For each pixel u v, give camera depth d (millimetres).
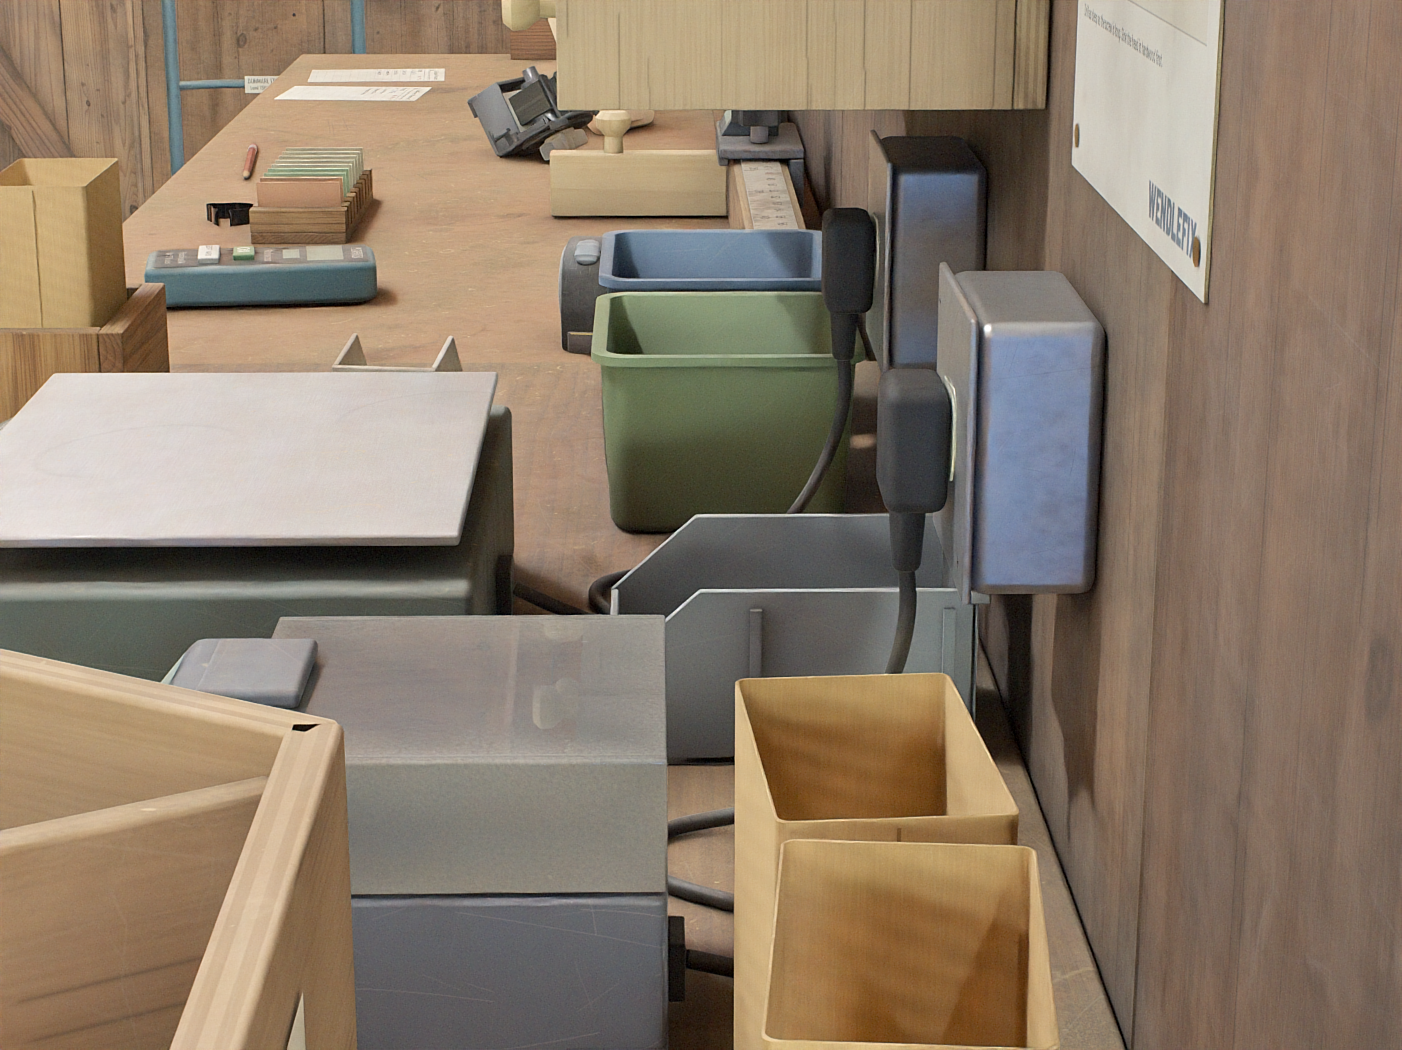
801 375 1189
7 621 907
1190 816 663
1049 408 782
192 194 2207
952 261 1063
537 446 1363
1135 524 737
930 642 935
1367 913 498
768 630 932
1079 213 832
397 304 1791
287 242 1998
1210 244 634
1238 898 608
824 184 2089
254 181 2270
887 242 1059
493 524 1021
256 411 1074
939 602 931
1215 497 631
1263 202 580
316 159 2114
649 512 1209
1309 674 541
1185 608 668
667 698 939
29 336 1320
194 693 330
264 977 256
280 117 2638
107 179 1370
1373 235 491
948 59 889
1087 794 822
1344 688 513
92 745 334
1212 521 635
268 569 928
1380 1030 489
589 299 1643
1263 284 580
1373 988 494
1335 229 519
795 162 1961
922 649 936
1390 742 481
